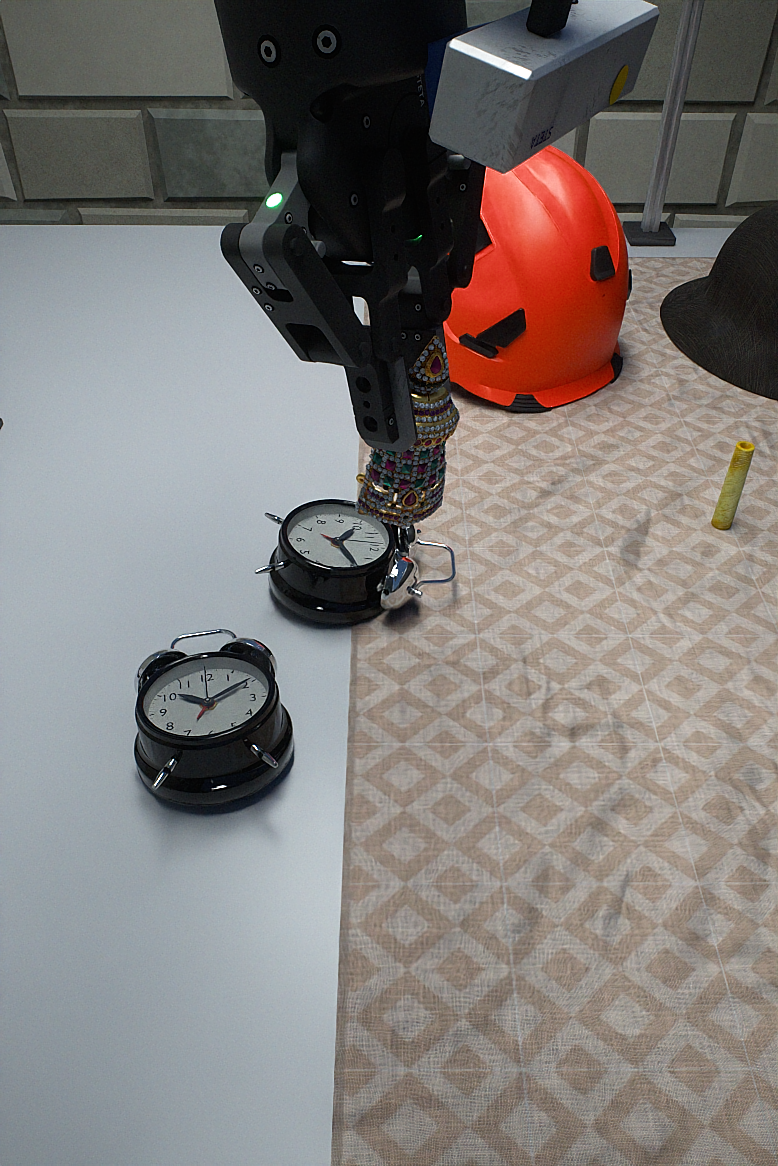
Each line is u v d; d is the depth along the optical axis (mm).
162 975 481
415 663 648
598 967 485
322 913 507
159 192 1688
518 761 585
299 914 507
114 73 1547
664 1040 457
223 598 699
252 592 704
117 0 1478
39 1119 429
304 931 500
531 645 662
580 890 518
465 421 889
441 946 493
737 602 698
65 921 503
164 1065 448
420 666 646
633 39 265
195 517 774
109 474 820
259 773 546
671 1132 426
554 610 690
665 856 534
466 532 760
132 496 796
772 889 519
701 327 987
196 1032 459
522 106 223
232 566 727
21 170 1653
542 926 502
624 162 1638
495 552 741
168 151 1629
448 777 575
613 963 486
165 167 1647
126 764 582
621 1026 462
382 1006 469
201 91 1566
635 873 526
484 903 511
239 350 996
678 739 599
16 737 598
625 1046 455
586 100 257
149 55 1529
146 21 1497
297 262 270
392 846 538
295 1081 442
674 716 613
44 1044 455
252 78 268
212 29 1504
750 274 941
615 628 676
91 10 1487
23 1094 437
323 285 282
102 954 489
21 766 581
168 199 1690
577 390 917
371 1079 442
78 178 1662
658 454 848
